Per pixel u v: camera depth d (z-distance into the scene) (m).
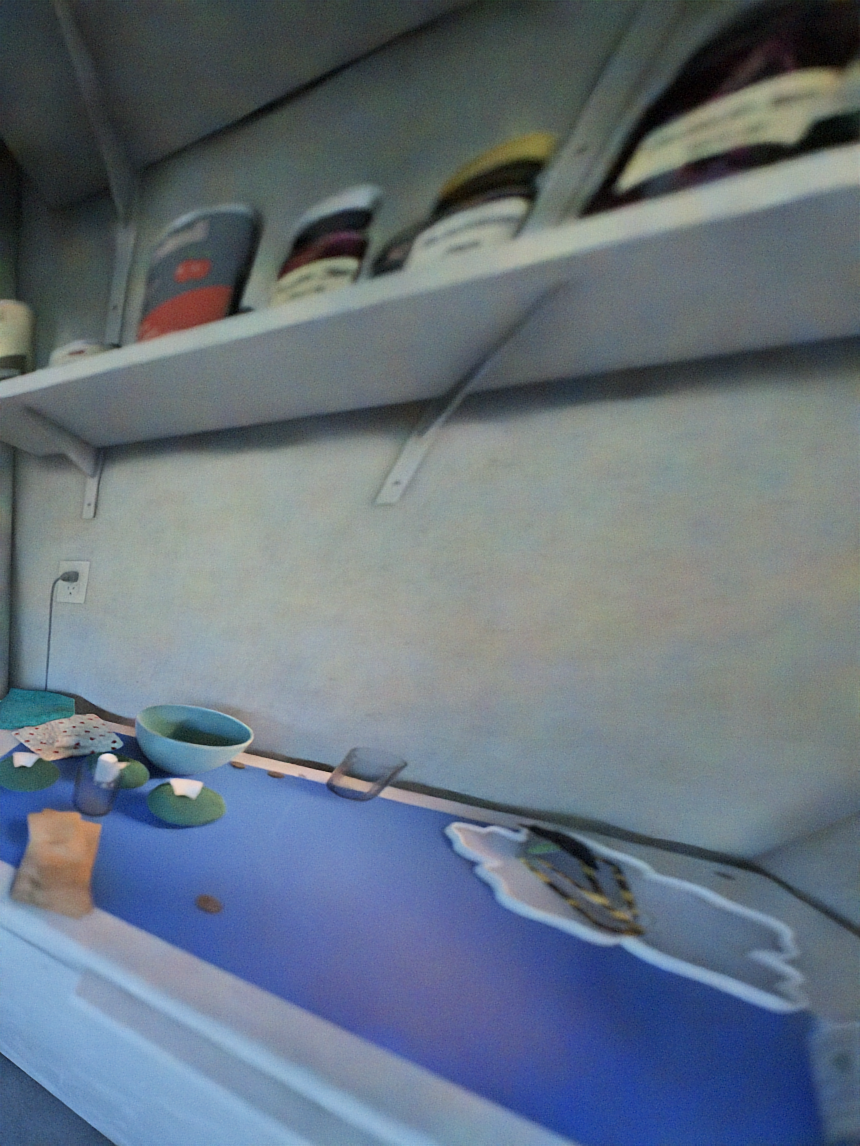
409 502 0.516
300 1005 0.320
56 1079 0.663
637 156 0.240
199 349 0.351
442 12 0.345
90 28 0.357
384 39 0.364
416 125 0.386
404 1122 0.255
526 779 0.597
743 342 0.336
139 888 0.432
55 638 0.935
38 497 0.782
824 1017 0.314
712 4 0.300
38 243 0.584
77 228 0.553
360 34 0.360
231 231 0.335
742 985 0.325
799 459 0.369
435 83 0.371
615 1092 0.269
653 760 0.517
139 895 0.423
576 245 0.236
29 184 0.557
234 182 0.461
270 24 0.354
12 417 0.524
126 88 0.402
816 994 0.330
